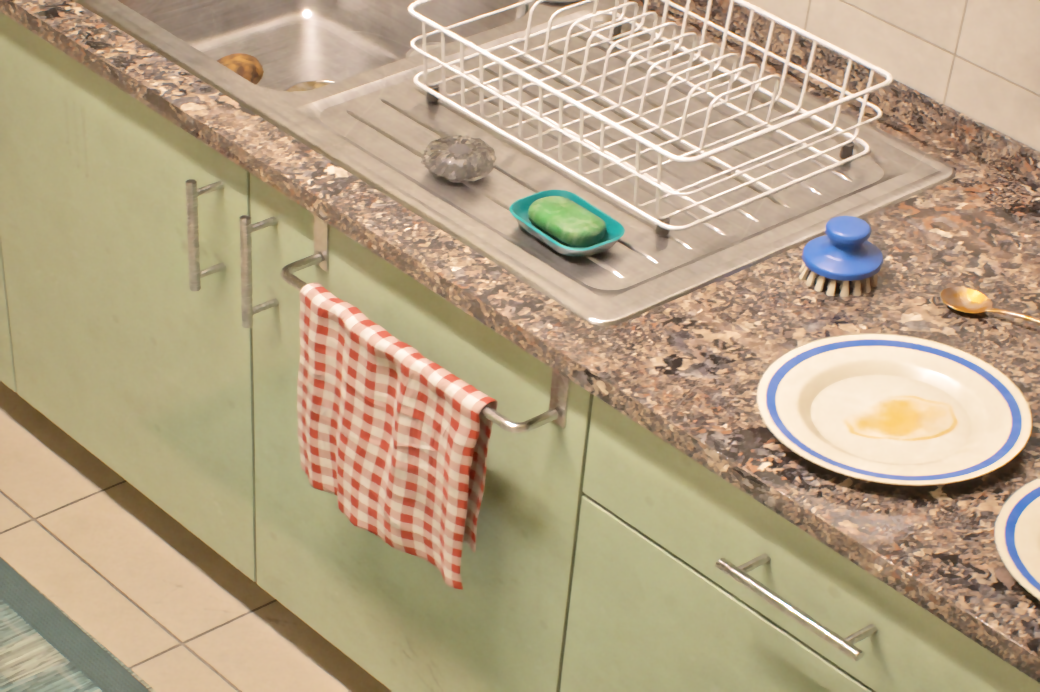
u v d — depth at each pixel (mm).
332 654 3163
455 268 2442
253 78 3007
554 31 2854
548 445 2460
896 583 2116
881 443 2239
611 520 2437
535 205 2492
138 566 3283
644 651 2501
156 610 3214
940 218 2559
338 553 2905
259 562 3075
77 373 3224
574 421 2406
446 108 2700
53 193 3034
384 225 2498
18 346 3326
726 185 2599
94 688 3089
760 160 2639
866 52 2711
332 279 2627
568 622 2586
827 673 2283
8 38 2934
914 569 2104
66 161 2968
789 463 2214
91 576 3262
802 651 2297
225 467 3024
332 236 2587
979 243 2524
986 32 2567
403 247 2468
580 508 2478
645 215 2500
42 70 2906
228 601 3235
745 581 2237
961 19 2585
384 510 2629
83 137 2906
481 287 2417
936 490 2193
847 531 2141
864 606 2195
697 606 2393
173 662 3137
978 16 2566
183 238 2835
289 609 3072
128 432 3189
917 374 2321
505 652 2715
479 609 2715
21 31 2901
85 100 2860
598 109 2714
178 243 2850
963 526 2154
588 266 2462
